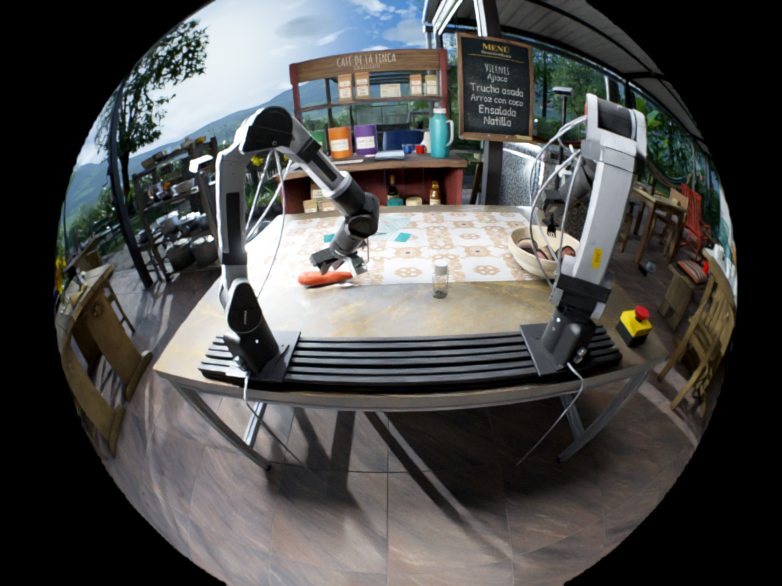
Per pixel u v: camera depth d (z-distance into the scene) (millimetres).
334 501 801
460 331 561
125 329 1598
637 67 1529
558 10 1244
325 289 713
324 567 546
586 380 426
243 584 304
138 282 2299
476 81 1264
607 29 993
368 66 1328
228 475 832
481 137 1407
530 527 624
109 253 3623
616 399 570
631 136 211
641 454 688
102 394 956
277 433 1045
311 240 978
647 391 970
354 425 1093
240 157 300
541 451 897
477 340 496
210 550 441
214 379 464
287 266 828
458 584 462
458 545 625
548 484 764
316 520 725
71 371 412
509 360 457
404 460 950
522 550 541
